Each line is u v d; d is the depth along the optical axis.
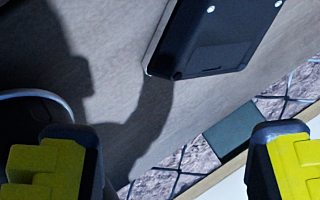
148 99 0.416
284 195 0.158
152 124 0.441
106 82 0.383
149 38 0.371
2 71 0.335
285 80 2.050
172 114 0.443
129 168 0.471
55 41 0.337
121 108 0.410
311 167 0.161
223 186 0.456
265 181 0.161
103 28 0.347
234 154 0.474
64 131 0.164
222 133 0.481
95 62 0.364
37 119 0.318
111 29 0.350
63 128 0.165
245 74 0.449
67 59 0.352
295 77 2.066
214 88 0.444
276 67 0.462
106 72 0.376
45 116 0.322
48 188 0.155
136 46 0.371
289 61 0.464
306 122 0.453
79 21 0.334
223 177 0.458
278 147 0.165
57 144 0.163
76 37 0.342
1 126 0.309
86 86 0.377
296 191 0.157
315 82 2.156
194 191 0.461
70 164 0.160
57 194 0.155
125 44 0.365
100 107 0.398
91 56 0.359
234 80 0.448
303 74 2.076
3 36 0.318
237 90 0.460
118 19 0.347
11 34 0.319
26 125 0.312
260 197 0.166
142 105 0.418
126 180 0.482
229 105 0.471
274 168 0.162
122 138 0.436
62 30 0.333
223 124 0.483
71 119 0.340
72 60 0.354
